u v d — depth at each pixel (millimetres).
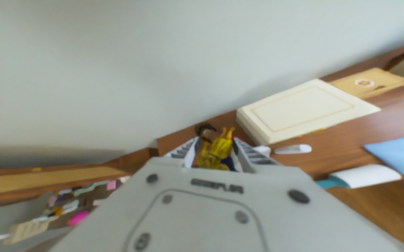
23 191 264
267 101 321
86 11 124
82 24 132
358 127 314
